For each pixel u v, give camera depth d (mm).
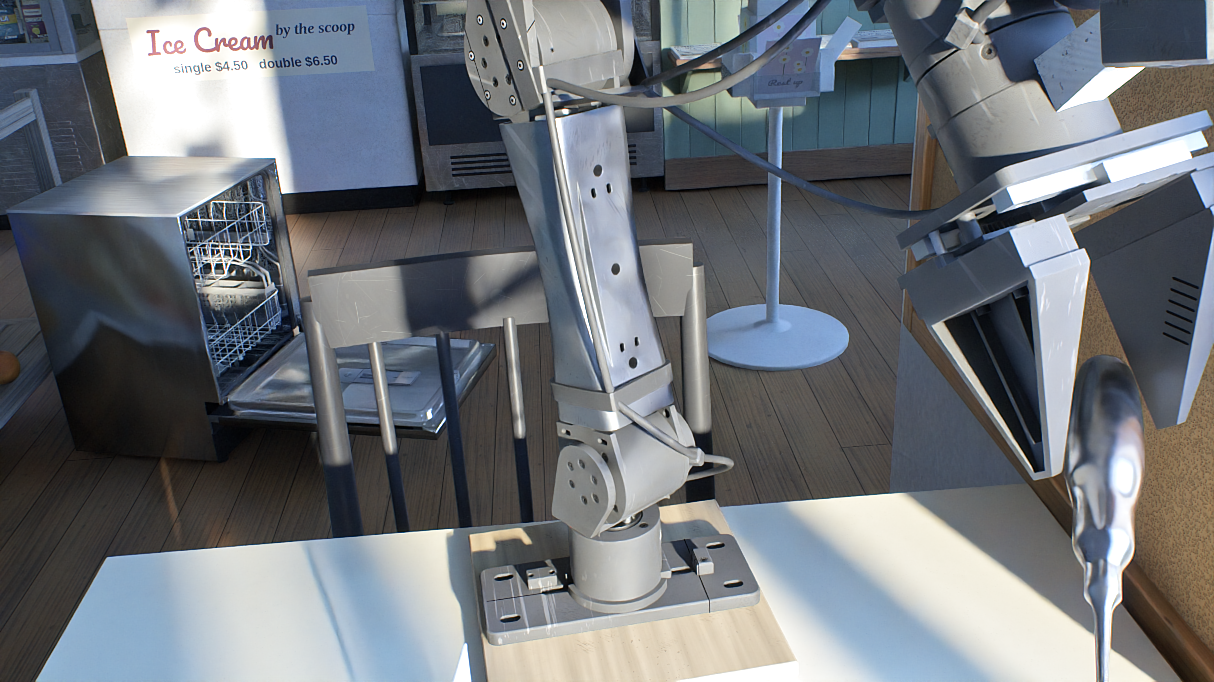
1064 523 891
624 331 681
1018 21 417
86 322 2382
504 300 1104
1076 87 396
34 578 2133
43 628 1995
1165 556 766
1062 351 401
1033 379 425
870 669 726
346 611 806
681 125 4056
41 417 2738
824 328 2943
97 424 2497
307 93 3915
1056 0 403
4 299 3473
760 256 3508
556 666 724
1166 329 443
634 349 688
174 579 851
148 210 2252
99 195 2365
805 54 2497
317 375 1086
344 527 1133
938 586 800
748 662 719
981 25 410
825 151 4122
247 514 2299
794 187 4141
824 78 2600
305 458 2495
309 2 3789
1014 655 732
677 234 3732
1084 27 385
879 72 4028
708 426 1153
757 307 3101
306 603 817
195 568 863
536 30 615
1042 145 408
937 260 424
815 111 4071
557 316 681
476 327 1111
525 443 1146
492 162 4040
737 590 770
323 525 2248
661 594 768
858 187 4104
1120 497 409
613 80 655
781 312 3040
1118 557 394
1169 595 765
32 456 2563
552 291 676
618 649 736
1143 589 780
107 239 2280
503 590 782
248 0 3772
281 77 3886
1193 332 432
